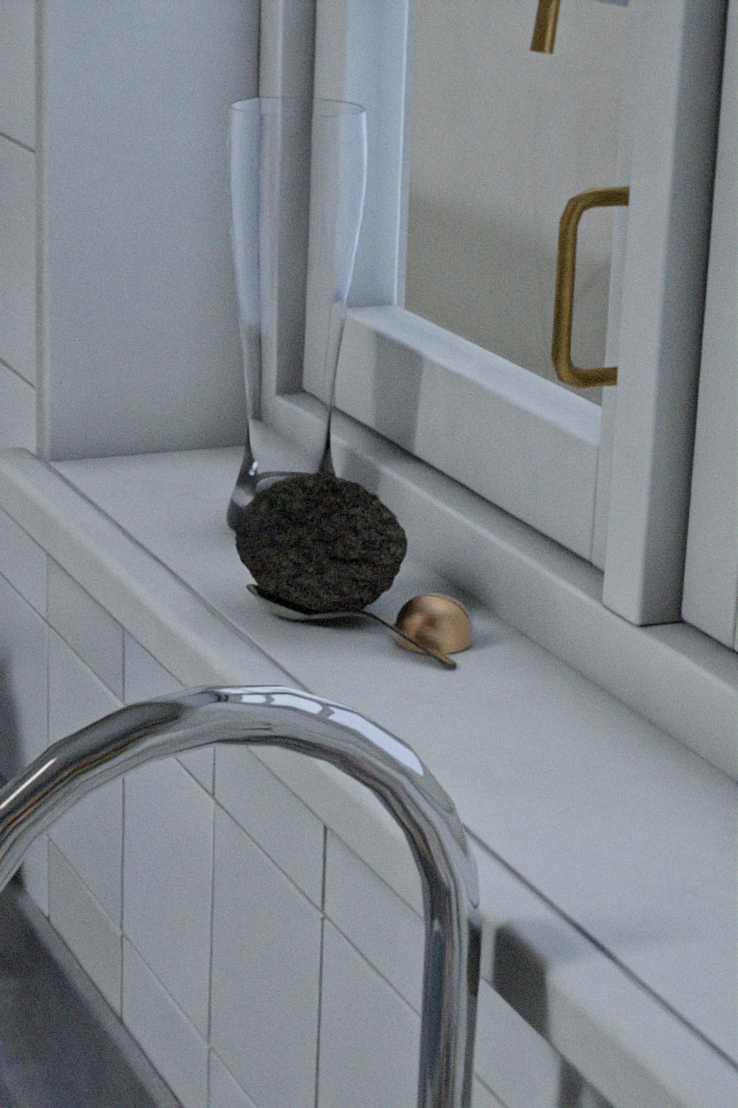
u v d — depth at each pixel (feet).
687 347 3.941
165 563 4.720
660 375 3.935
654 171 3.872
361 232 5.188
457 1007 3.283
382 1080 4.000
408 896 3.592
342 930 4.094
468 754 3.882
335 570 4.313
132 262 5.290
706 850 3.575
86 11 5.092
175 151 5.257
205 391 5.445
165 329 5.365
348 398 5.204
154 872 4.956
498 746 3.917
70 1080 5.372
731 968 3.231
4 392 5.600
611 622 4.129
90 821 5.311
